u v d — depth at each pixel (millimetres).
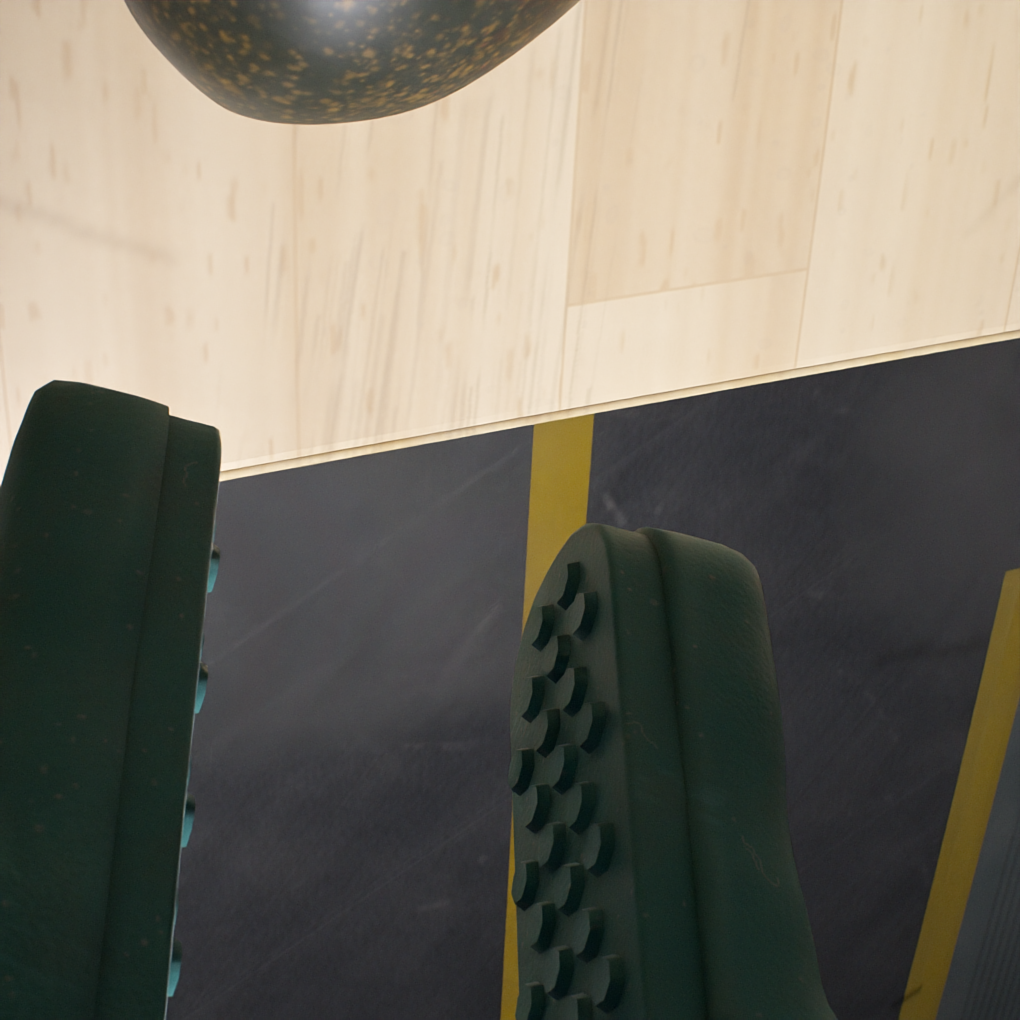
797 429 1517
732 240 302
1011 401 1598
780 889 101
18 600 96
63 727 91
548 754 116
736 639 113
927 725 1780
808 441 1529
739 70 286
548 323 297
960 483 1625
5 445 270
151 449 105
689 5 277
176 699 95
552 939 108
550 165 282
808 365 322
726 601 115
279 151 263
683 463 1488
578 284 295
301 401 286
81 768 90
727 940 97
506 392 301
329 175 268
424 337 289
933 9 294
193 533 103
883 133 303
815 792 1765
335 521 1385
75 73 246
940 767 1823
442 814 1585
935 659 1734
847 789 1782
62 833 87
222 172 262
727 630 113
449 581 1457
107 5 242
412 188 275
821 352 322
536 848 114
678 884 99
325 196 270
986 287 329
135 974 84
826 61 292
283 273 274
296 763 1492
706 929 97
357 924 1615
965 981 2042
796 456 1532
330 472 1361
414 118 269
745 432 1497
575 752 112
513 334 295
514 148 278
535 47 271
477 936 1684
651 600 113
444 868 1621
